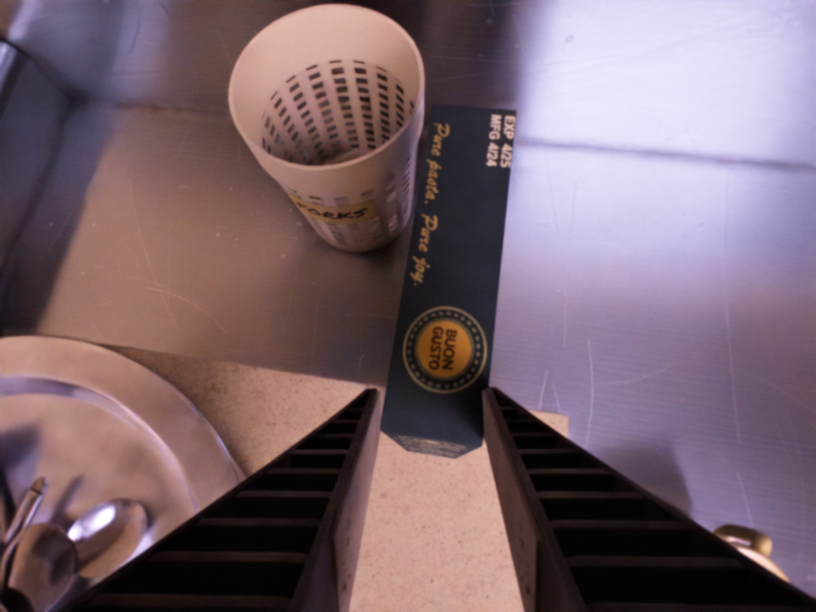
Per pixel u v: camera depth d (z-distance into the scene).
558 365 0.360
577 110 0.369
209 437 0.245
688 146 0.387
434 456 0.346
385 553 0.332
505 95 0.366
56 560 0.234
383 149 0.260
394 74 0.315
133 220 0.421
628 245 0.381
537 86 0.352
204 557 0.082
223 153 0.433
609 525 0.087
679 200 0.388
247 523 0.091
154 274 0.405
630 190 0.394
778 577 0.072
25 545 0.233
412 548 0.331
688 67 0.316
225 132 0.439
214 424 0.365
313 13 0.292
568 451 0.117
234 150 0.433
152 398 0.252
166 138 0.442
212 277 0.401
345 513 0.099
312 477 0.111
